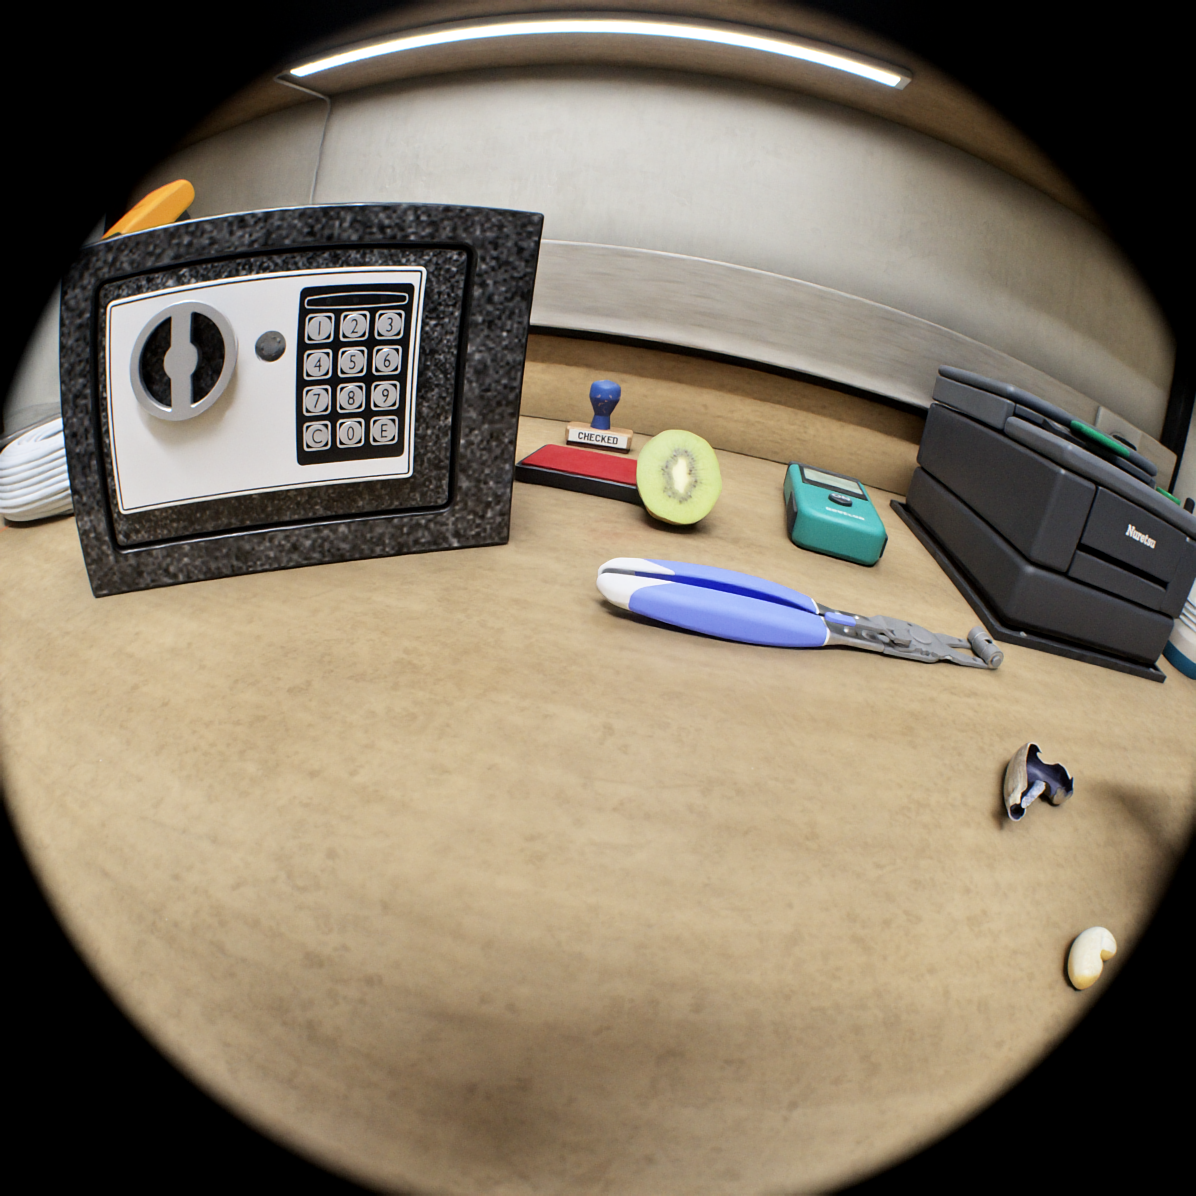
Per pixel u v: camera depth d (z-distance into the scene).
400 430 0.235
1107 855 0.136
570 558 0.292
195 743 0.142
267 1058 0.071
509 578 0.265
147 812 0.114
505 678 0.201
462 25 0.273
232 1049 0.069
